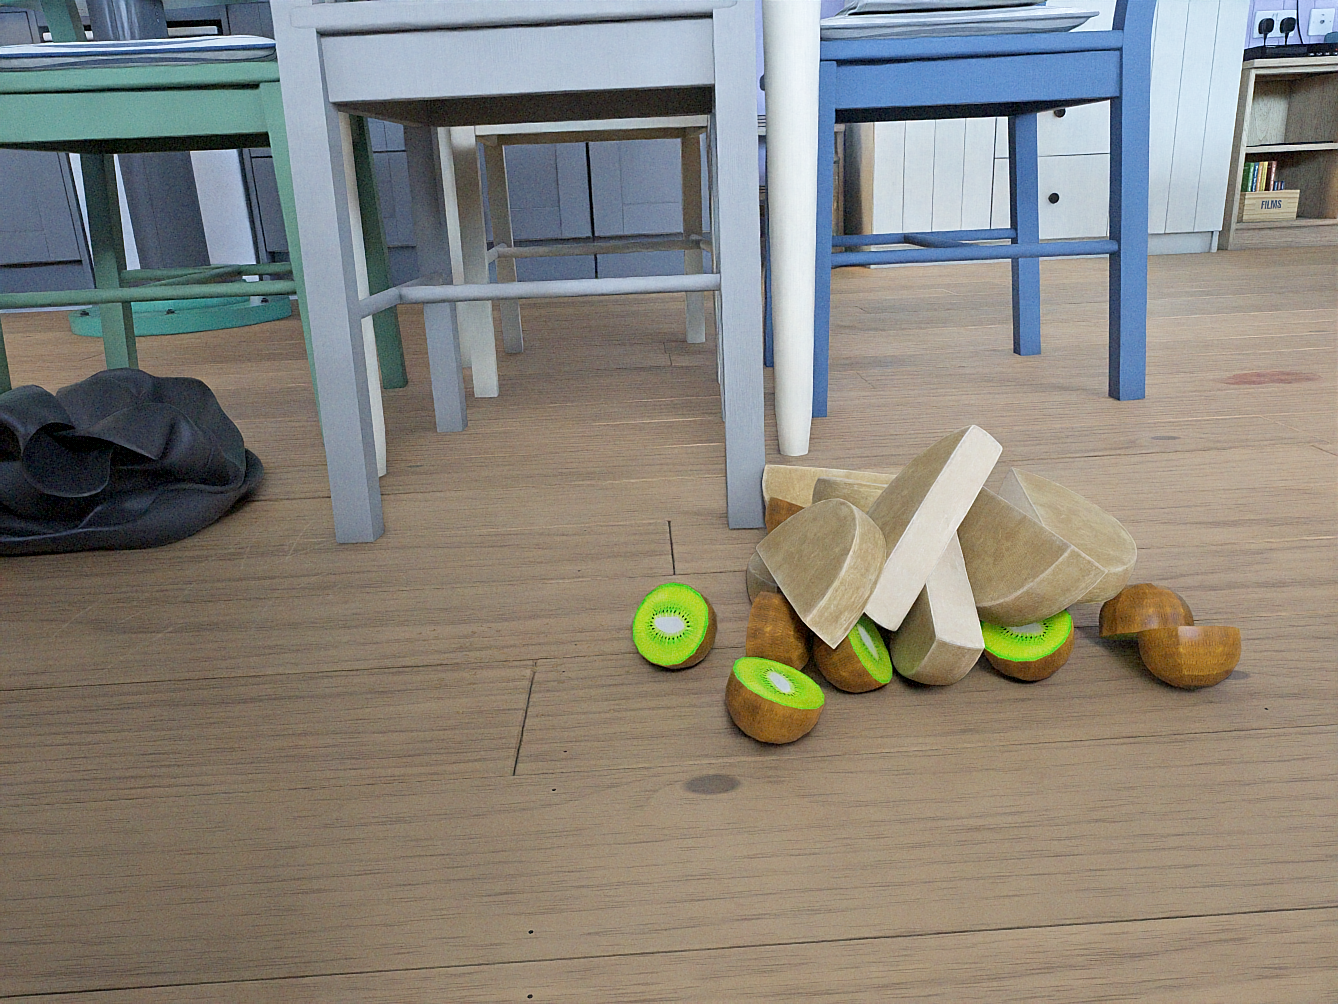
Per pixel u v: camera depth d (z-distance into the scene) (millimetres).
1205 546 813
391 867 469
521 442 1244
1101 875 443
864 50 1169
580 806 509
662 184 3042
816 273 1248
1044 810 489
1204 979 384
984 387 1438
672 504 981
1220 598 717
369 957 414
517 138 1786
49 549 903
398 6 802
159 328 2417
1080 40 1183
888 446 1151
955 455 605
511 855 474
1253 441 1105
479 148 2987
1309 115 3482
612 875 457
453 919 434
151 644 720
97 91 1139
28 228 2999
